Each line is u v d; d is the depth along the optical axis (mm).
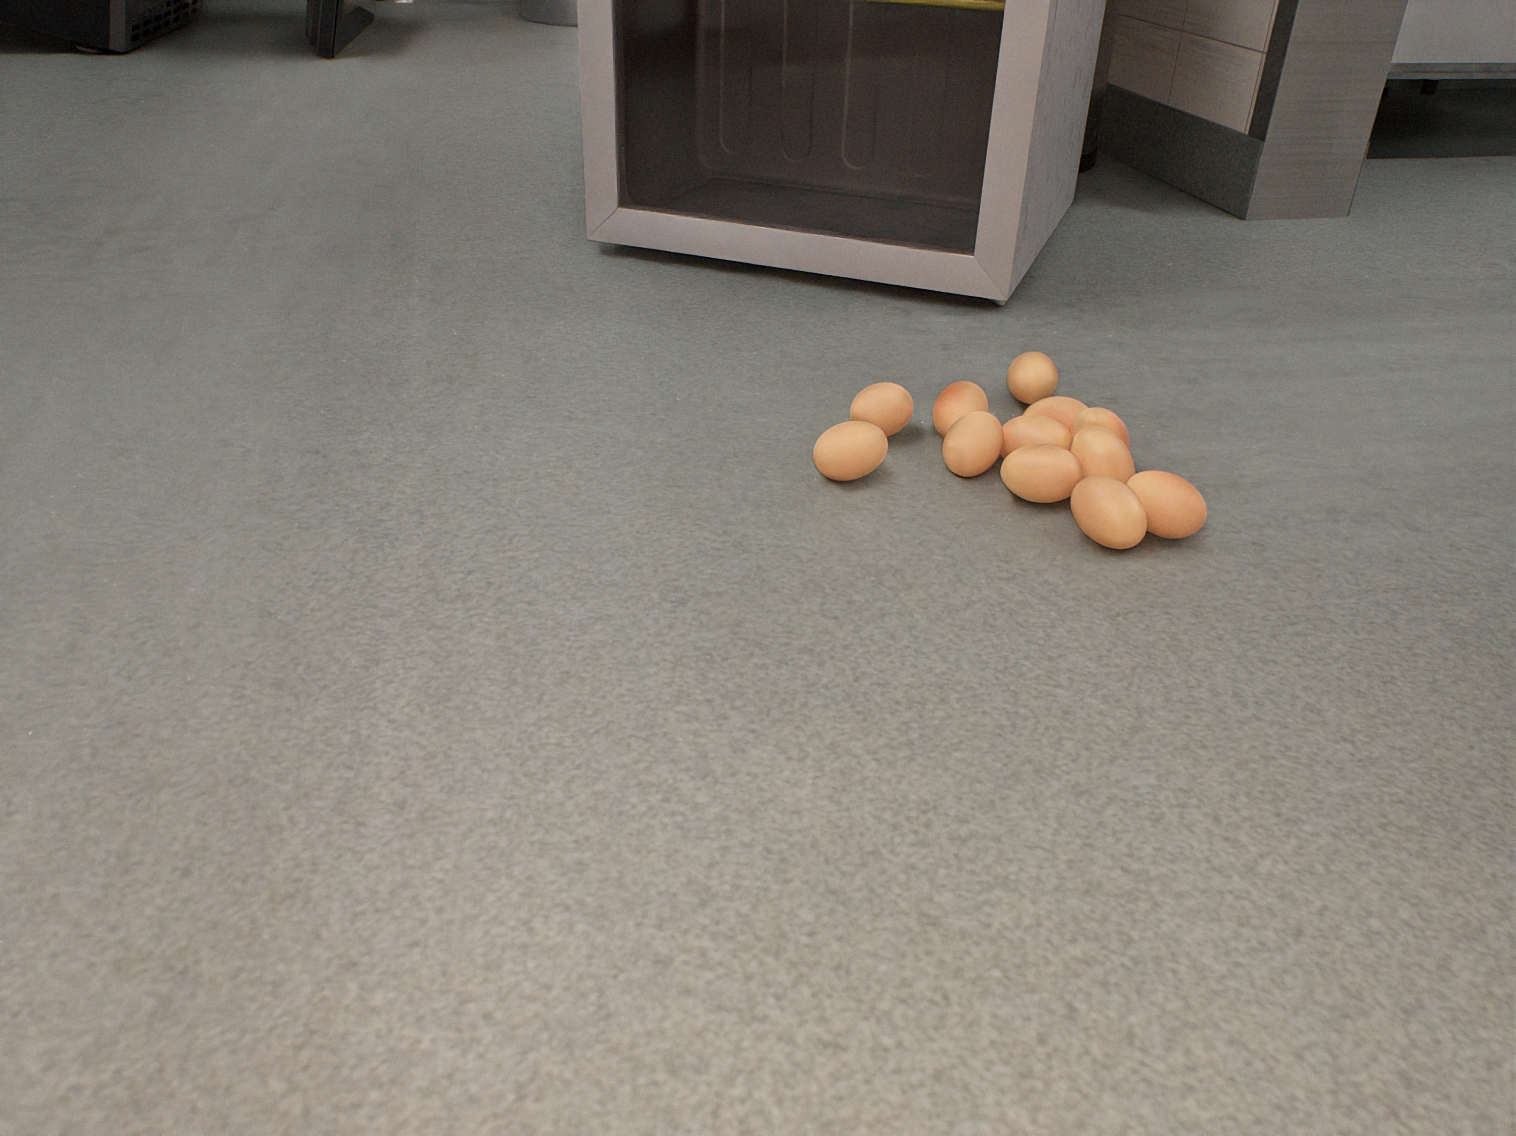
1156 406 1031
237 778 590
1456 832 585
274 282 1238
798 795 593
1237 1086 460
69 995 478
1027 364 998
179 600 724
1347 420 1019
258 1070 452
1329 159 1562
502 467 891
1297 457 952
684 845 561
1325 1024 486
